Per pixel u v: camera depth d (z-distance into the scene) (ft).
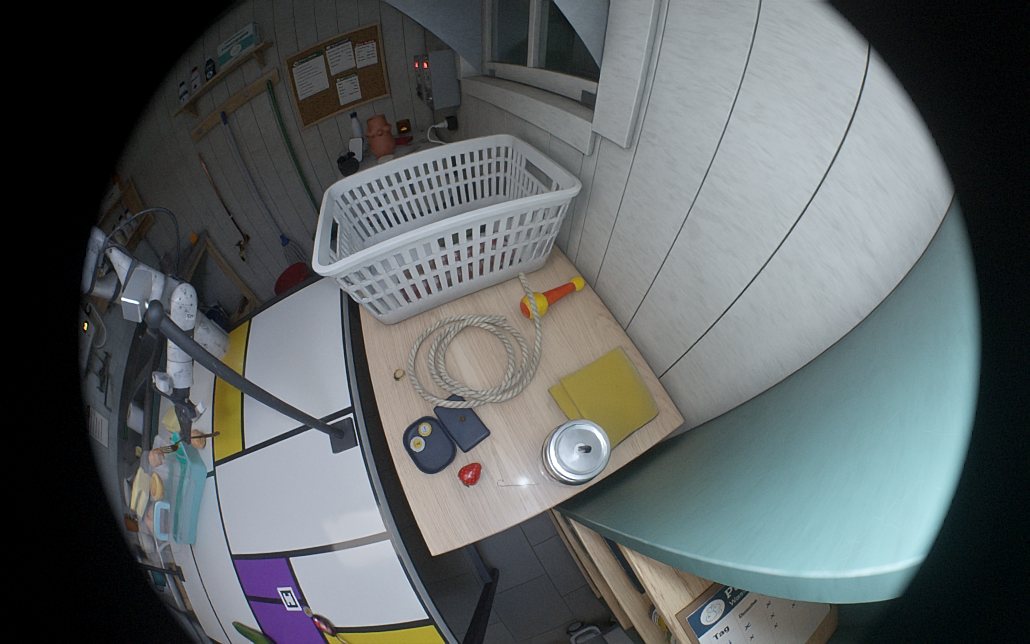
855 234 0.363
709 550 0.269
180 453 0.958
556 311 1.858
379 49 2.526
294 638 0.572
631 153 1.094
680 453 1.073
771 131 0.471
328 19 1.379
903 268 0.217
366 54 2.484
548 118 1.431
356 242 1.828
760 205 0.663
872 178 0.219
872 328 0.328
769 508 0.251
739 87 0.466
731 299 0.956
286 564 0.932
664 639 0.967
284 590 0.806
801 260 0.596
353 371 1.783
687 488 0.599
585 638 1.992
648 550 0.440
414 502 1.225
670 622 0.484
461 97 2.633
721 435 0.856
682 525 0.412
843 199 0.356
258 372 1.621
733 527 0.281
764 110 0.443
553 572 3.135
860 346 0.349
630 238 1.403
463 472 1.233
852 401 0.253
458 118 3.075
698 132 0.729
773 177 0.562
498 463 1.364
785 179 0.524
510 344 1.685
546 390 1.580
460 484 1.296
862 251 0.357
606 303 1.900
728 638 0.381
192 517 0.717
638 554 0.628
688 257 1.093
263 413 1.460
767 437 0.495
